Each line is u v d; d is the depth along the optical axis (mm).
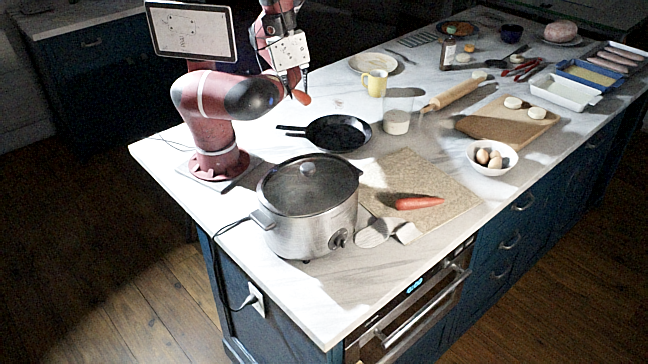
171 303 2333
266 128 1855
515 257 2088
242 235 1407
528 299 2332
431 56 2348
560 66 2156
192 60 1394
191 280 2444
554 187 1958
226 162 1588
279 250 1303
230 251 1370
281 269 1305
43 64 2913
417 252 1349
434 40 2497
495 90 2076
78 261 2548
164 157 1713
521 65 2212
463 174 1621
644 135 3436
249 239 1394
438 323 1757
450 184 1574
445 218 1449
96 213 2842
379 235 1397
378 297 1230
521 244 2028
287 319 1379
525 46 2398
